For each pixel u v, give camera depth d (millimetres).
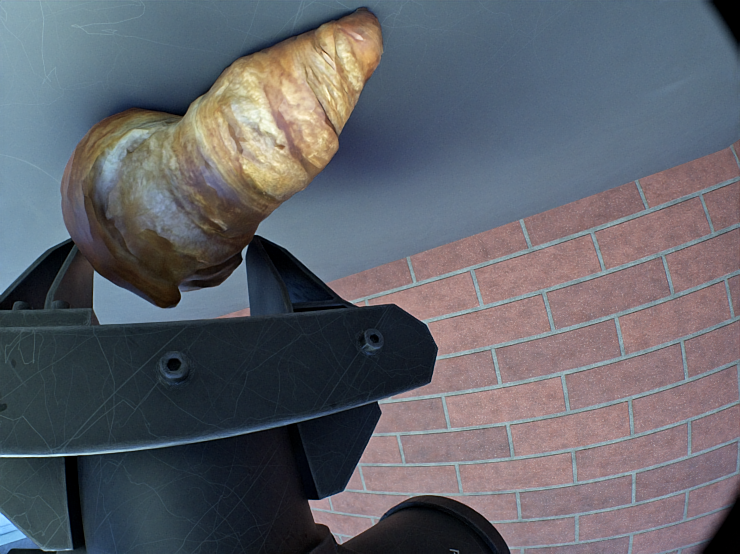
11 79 51
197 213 81
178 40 63
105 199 73
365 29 62
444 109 120
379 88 101
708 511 228
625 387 370
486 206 293
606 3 60
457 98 113
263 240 118
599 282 408
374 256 424
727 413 250
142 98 78
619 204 389
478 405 509
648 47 77
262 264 107
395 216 262
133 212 74
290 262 114
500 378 491
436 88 105
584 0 61
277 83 65
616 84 106
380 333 62
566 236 440
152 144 74
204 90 84
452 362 541
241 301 560
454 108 120
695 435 281
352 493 638
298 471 68
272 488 54
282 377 51
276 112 68
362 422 83
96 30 51
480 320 517
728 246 273
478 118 130
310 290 115
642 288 366
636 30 69
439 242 433
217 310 611
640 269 369
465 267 535
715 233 288
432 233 363
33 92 58
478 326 519
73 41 51
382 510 594
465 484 505
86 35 51
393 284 611
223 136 69
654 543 278
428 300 571
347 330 62
